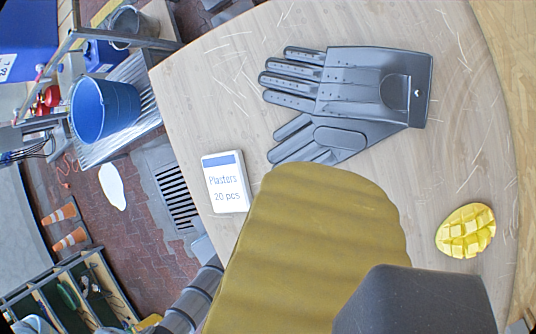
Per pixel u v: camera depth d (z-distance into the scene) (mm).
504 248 338
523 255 299
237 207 451
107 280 2052
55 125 1795
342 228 141
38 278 1559
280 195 158
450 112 338
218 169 446
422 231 387
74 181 2033
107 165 1803
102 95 852
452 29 307
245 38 410
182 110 473
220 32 420
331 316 95
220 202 459
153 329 670
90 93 1001
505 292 345
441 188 365
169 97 476
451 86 329
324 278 111
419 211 383
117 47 1150
